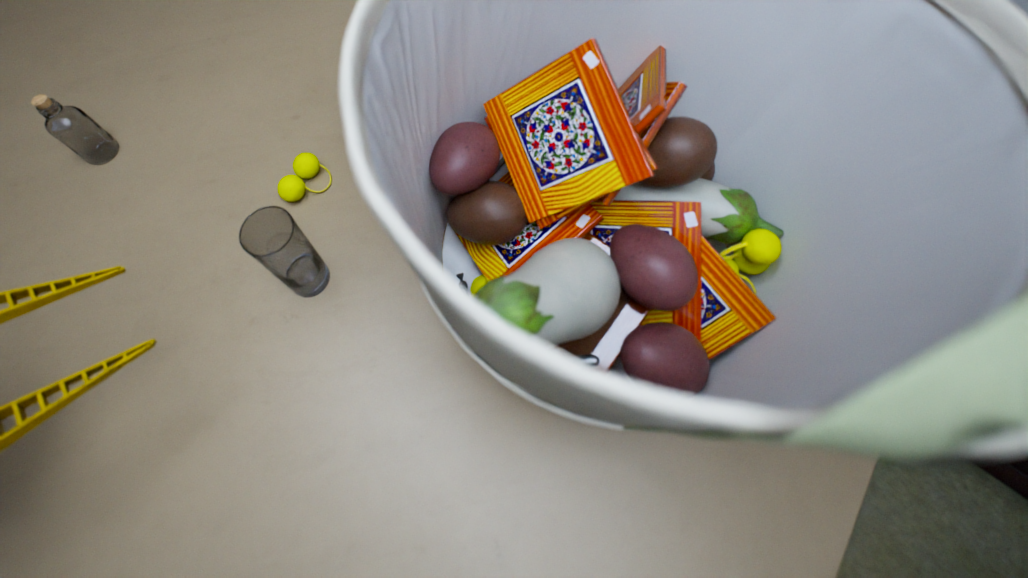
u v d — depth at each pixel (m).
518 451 0.411
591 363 0.396
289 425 0.426
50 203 0.549
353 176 0.556
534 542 0.378
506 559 0.373
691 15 0.413
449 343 0.459
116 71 0.653
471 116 0.475
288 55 0.659
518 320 0.290
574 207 0.410
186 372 0.451
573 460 0.406
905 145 0.307
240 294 0.488
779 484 0.393
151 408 0.436
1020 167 0.238
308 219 0.530
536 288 0.309
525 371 0.207
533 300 0.298
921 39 0.296
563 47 0.464
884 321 0.265
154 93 0.631
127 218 0.537
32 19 0.713
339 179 0.555
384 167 0.275
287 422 0.427
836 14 0.338
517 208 0.423
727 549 0.373
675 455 0.406
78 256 0.514
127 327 0.474
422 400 0.433
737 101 0.436
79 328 0.475
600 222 0.444
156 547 0.383
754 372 0.346
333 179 0.555
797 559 0.369
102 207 0.545
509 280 0.309
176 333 0.470
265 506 0.395
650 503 0.389
